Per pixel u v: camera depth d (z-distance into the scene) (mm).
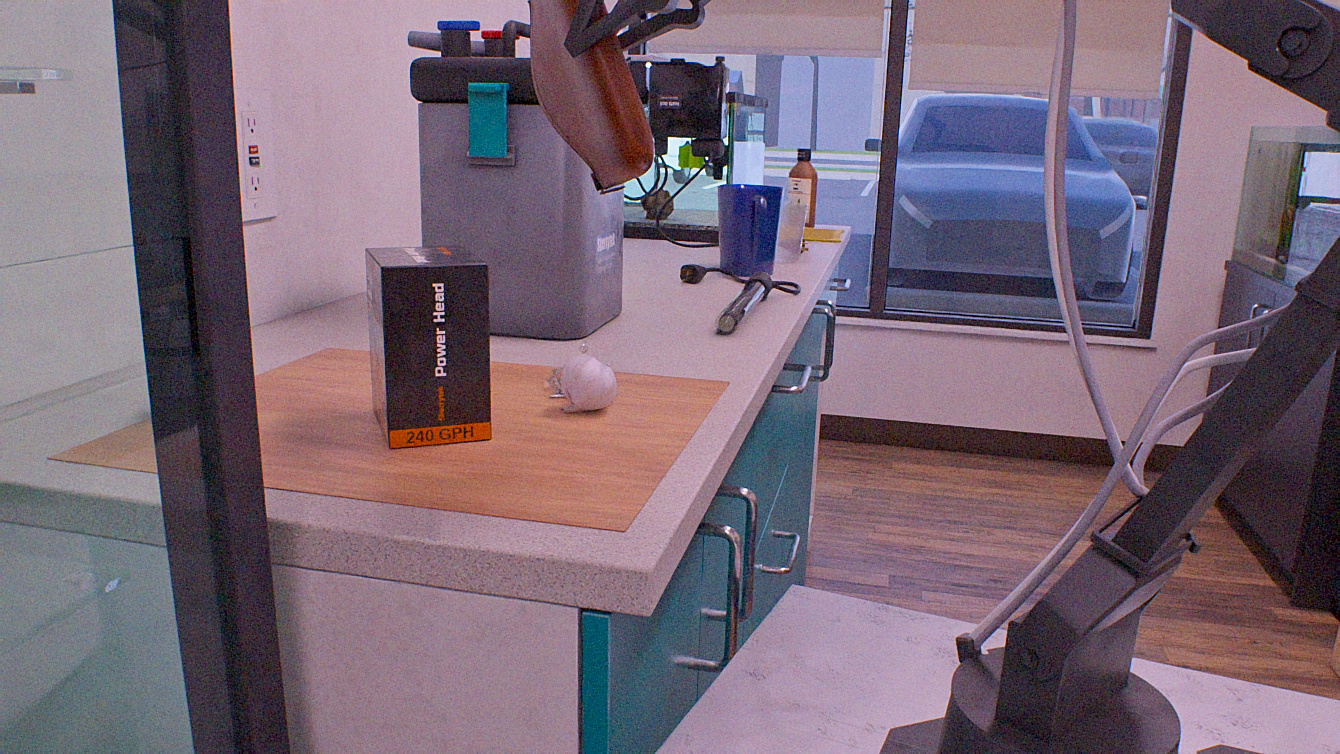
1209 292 3347
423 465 728
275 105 1189
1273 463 2679
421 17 1525
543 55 660
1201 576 2683
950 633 785
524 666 612
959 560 2753
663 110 1967
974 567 2711
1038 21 3291
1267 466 2721
